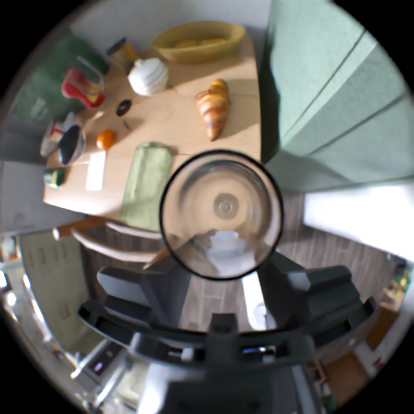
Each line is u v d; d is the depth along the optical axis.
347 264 0.868
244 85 0.251
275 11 0.089
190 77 0.268
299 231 0.947
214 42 0.232
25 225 0.446
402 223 0.132
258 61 0.349
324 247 0.913
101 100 0.264
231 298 1.036
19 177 0.356
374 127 0.081
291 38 0.105
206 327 1.077
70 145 0.250
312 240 0.931
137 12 0.111
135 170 0.290
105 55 0.253
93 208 0.317
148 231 0.386
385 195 0.227
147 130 0.286
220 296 1.048
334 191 0.569
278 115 0.262
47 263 0.666
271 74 0.266
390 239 0.185
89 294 1.219
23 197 0.422
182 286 0.088
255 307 0.284
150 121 0.284
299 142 0.214
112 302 0.052
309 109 0.135
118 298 0.055
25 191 0.440
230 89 0.256
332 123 0.125
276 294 0.067
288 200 0.955
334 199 0.584
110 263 1.199
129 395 0.391
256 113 0.251
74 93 0.171
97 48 0.196
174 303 0.076
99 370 0.362
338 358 0.773
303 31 0.065
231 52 0.228
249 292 0.361
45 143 0.291
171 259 0.085
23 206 0.426
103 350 0.560
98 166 0.310
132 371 0.719
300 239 0.947
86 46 0.142
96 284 1.263
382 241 0.226
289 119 0.205
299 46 0.097
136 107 0.290
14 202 0.323
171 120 0.277
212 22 0.185
